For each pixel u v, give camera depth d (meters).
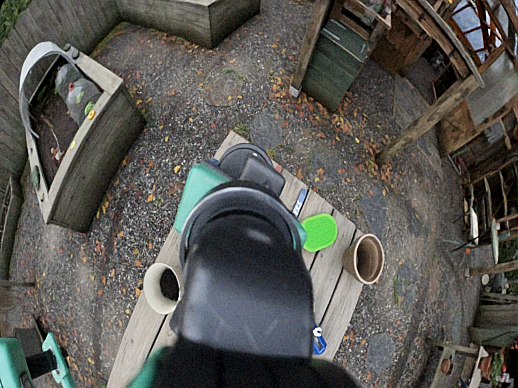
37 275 0.762
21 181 0.874
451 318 1.334
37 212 0.919
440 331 1.280
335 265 0.485
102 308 0.951
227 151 0.197
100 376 0.763
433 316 1.313
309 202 0.518
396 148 1.308
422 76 2.484
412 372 1.135
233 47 1.722
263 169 0.094
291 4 2.196
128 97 1.028
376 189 1.531
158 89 1.474
